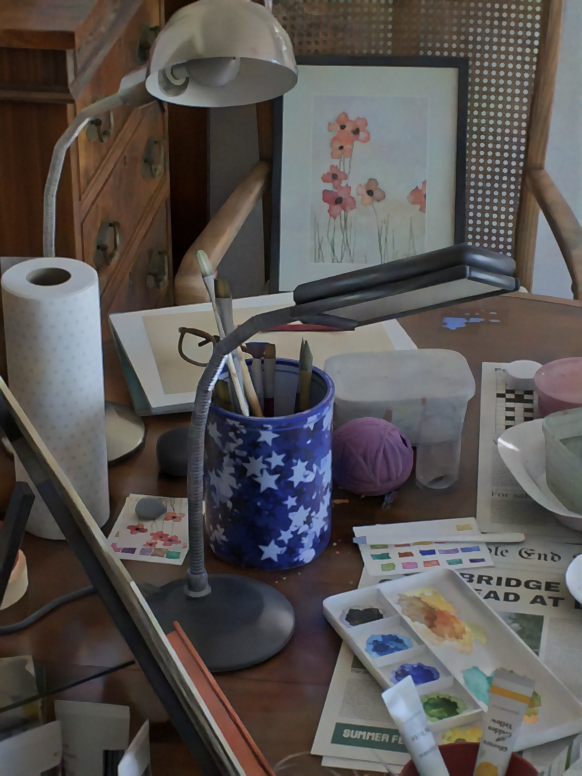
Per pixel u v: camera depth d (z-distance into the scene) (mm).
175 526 1974
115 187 2643
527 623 1825
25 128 2368
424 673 1750
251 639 1775
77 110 2401
